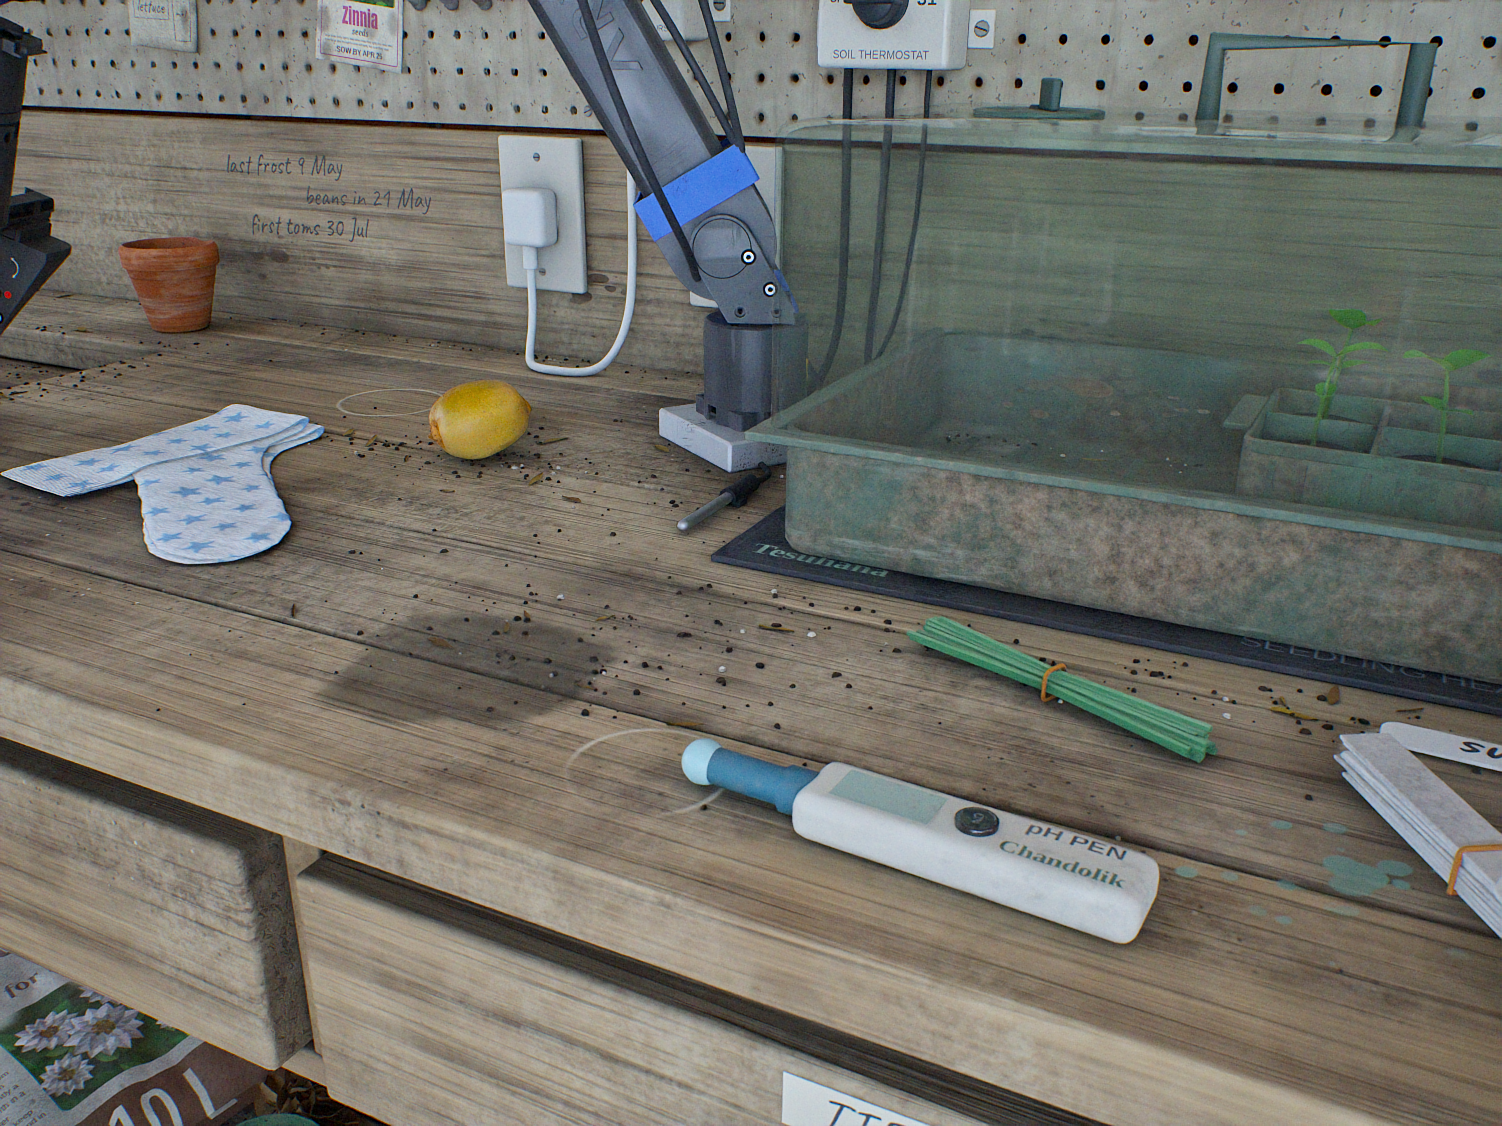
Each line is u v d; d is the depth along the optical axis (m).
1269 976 0.333
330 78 1.012
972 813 0.370
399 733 0.446
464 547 0.611
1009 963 0.337
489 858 0.391
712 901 0.360
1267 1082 0.299
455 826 0.395
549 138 0.920
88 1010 1.143
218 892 0.484
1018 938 0.347
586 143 0.918
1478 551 0.462
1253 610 0.506
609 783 0.417
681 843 0.386
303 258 1.074
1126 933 0.340
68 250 0.789
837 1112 0.377
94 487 0.671
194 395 0.867
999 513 0.540
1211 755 0.437
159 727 0.449
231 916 0.485
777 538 0.615
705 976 0.367
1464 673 0.480
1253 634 0.510
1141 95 0.755
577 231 0.935
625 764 0.428
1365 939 0.348
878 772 0.427
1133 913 0.338
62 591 0.558
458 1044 0.449
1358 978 0.333
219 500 0.656
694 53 0.870
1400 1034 0.314
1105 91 0.763
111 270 1.184
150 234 1.145
